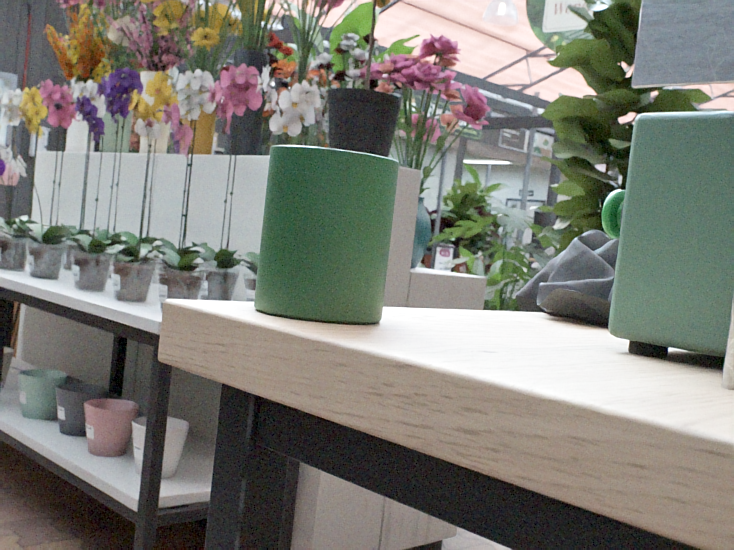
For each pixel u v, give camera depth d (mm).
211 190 2718
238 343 489
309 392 444
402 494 443
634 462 315
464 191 8841
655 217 519
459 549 2791
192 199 2793
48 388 2610
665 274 513
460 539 2887
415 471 438
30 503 2767
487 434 363
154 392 1967
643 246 524
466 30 13989
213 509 551
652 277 519
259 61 2771
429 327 557
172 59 3150
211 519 552
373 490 458
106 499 2113
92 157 3295
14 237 2807
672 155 513
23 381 2602
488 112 11776
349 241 510
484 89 9714
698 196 501
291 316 512
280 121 2212
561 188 4403
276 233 517
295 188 510
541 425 344
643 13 437
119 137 3390
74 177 3395
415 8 13097
